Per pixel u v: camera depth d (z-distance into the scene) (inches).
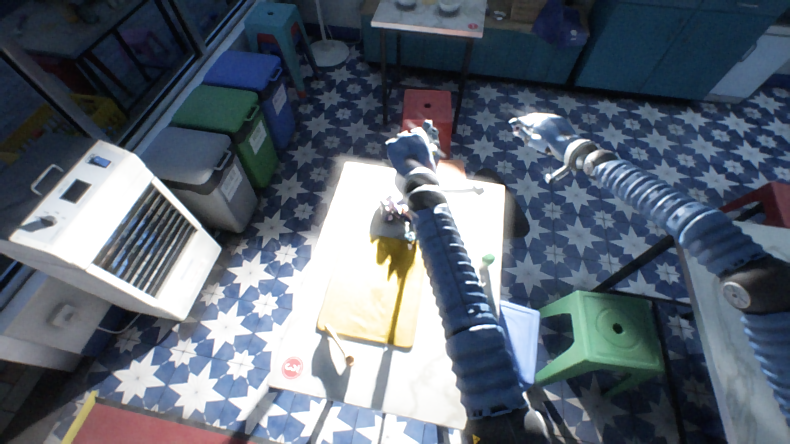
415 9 74.55
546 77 102.26
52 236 40.86
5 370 63.20
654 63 91.52
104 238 46.31
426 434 57.68
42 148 46.33
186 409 59.75
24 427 58.40
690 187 85.15
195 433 57.69
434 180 28.65
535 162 89.66
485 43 97.36
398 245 43.66
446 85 106.54
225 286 71.75
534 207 82.11
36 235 40.23
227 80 74.76
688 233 26.03
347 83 107.21
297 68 93.12
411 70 110.49
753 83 94.74
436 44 100.43
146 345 65.48
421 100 76.08
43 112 68.06
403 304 39.57
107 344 65.60
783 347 21.99
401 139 32.85
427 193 25.78
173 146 63.91
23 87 106.65
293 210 81.87
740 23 80.27
